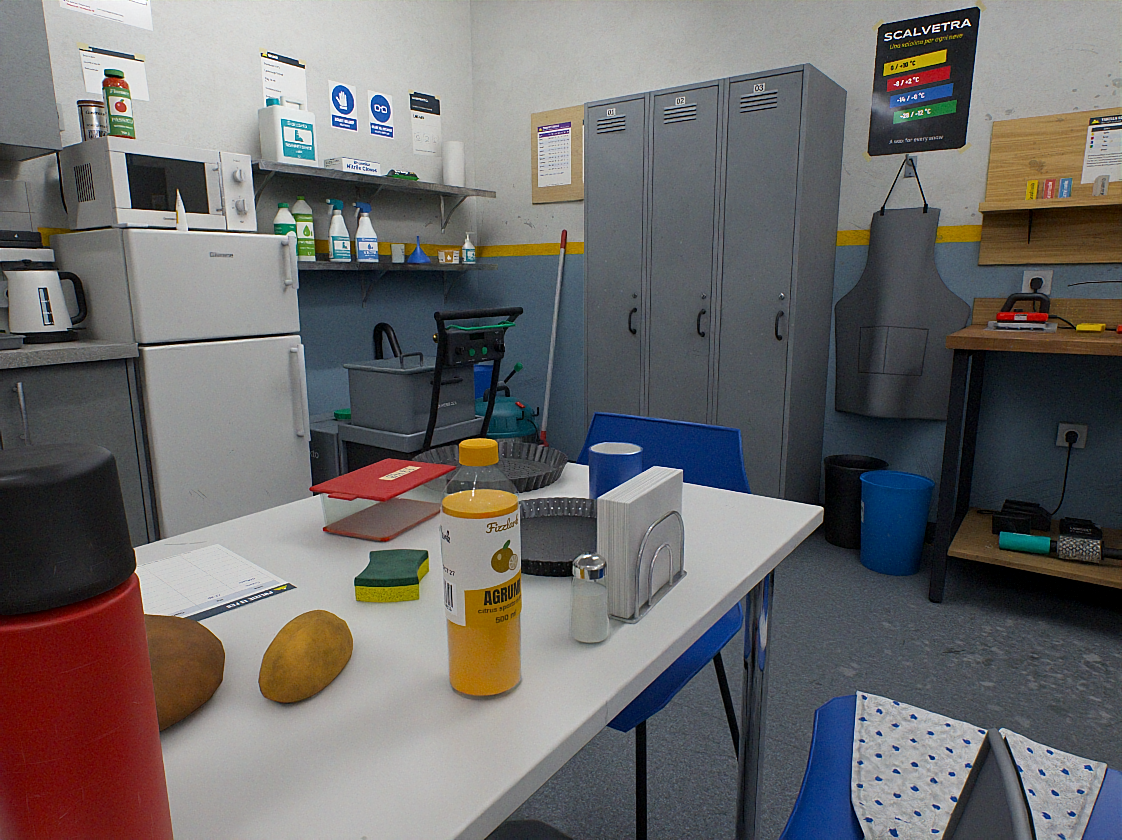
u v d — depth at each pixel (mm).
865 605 2406
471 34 3870
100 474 349
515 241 3925
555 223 3752
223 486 2367
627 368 3081
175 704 558
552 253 3794
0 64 2001
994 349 2156
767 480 2792
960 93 2615
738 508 1094
